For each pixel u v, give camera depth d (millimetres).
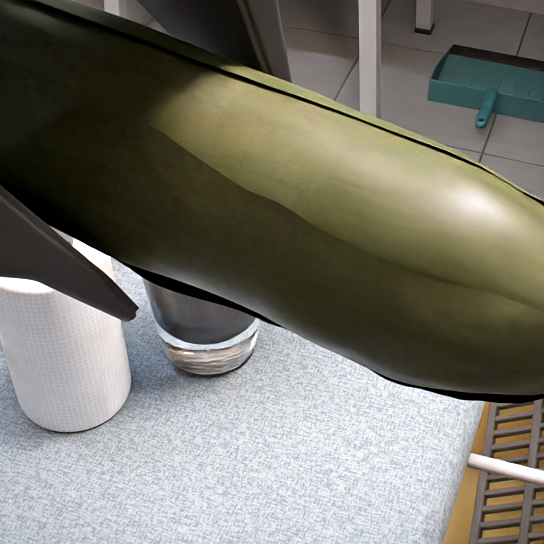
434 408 409
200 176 149
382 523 372
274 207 145
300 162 146
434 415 406
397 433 400
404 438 399
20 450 397
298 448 396
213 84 155
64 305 359
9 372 426
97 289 160
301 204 144
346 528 371
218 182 148
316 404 412
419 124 2028
